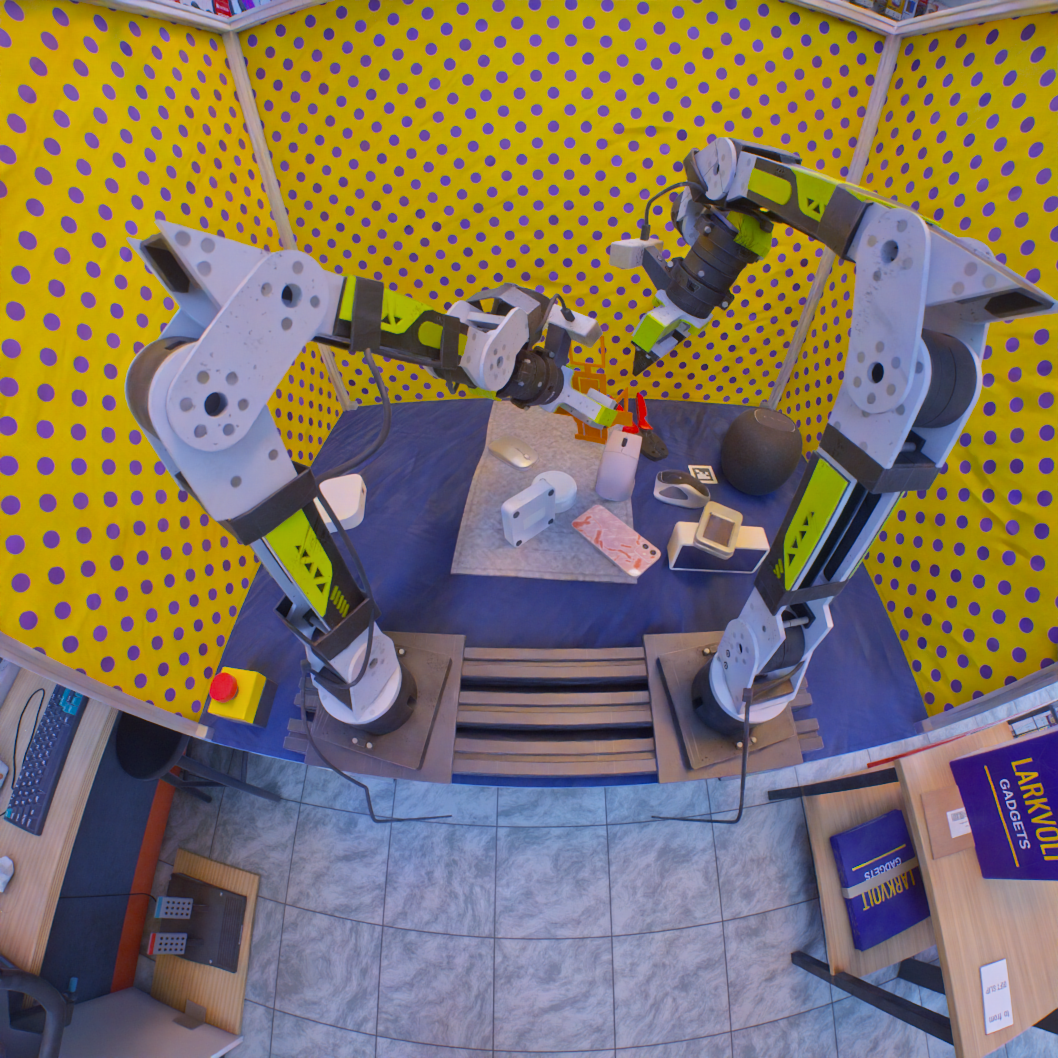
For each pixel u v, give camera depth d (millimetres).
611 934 796
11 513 207
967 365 132
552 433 817
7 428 196
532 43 360
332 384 851
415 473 754
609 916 830
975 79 194
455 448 799
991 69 171
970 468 369
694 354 809
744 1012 612
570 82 408
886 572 539
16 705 462
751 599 318
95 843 622
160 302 354
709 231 283
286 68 347
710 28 320
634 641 531
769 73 358
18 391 202
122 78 188
